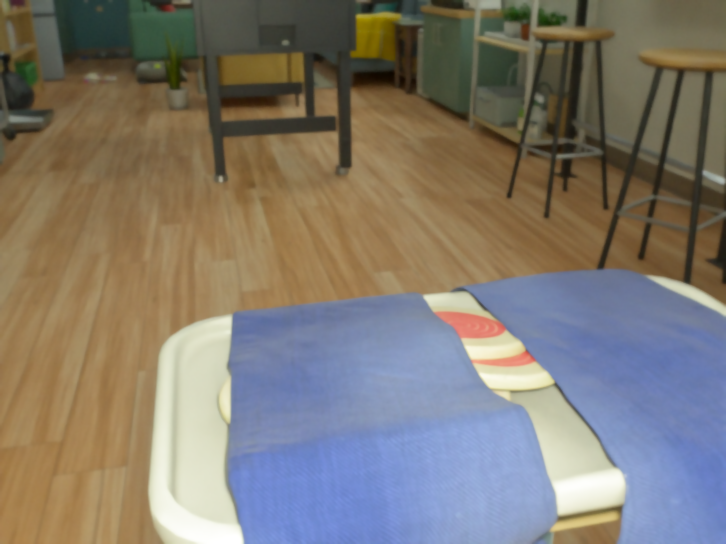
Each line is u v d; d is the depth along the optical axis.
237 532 0.347
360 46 6.238
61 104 5.788
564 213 3.131
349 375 0.448
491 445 0.372
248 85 4.659
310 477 0.360
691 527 0.381
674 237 2.846
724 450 0.397
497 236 2.873
